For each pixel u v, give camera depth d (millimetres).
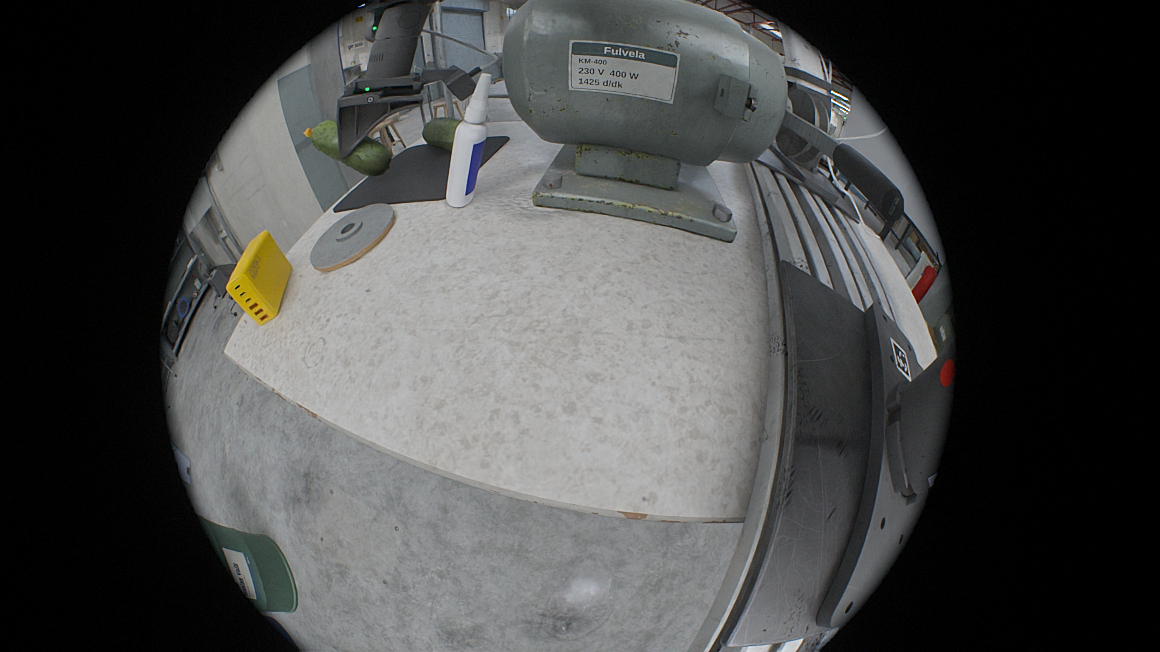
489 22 4763
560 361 150
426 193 249
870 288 153
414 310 169
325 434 821
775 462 103
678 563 637
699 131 146
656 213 208
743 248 209
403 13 97
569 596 600
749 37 76
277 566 442
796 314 111
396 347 155
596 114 157
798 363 96
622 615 559
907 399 57
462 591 594
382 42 124
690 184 238
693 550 654
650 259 194
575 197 213
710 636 64
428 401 138
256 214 896
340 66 637
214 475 585
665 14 78
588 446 127
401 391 140
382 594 548
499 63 6748
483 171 278
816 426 81
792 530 62
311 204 868
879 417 73
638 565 644
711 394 140
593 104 148
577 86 135
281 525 592
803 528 61
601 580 625
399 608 531
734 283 185
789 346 105
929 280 502
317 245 209
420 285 181
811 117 114
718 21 69
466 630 521
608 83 129
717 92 111
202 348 1023
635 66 113
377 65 149
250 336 161
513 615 562
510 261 191
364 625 461
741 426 129
